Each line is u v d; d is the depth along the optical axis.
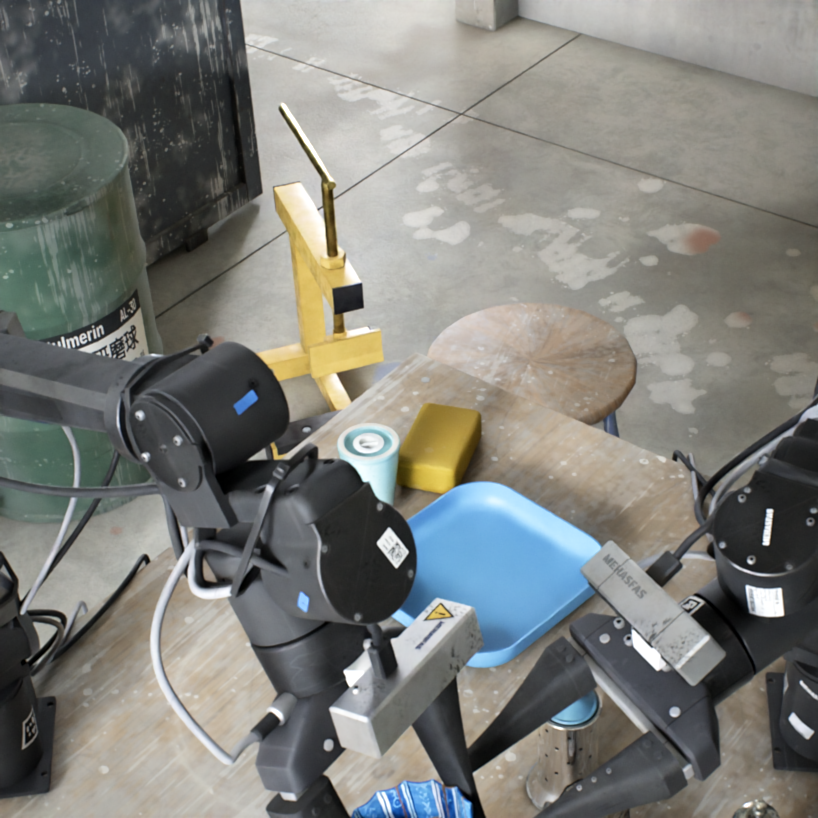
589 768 1.178
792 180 3.554
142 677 1.327
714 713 0.879
